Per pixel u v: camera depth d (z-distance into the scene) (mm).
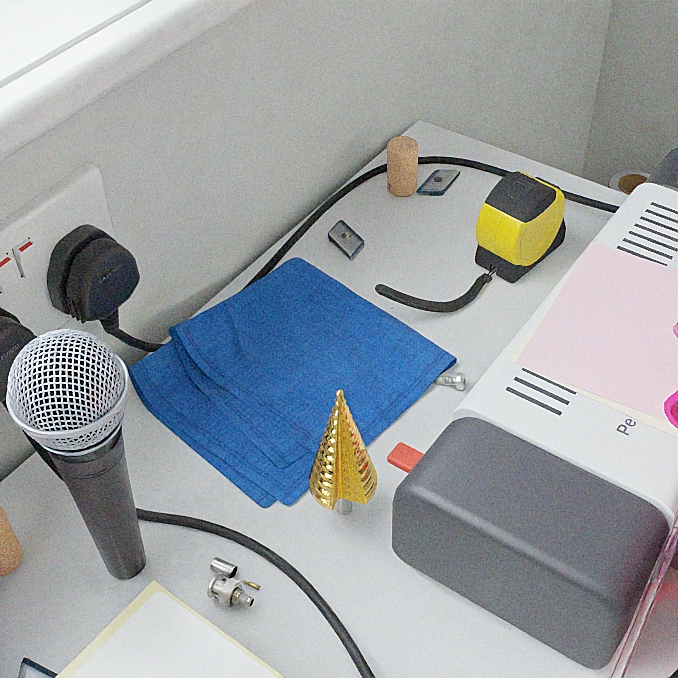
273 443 609
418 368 647
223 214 698
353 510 577
